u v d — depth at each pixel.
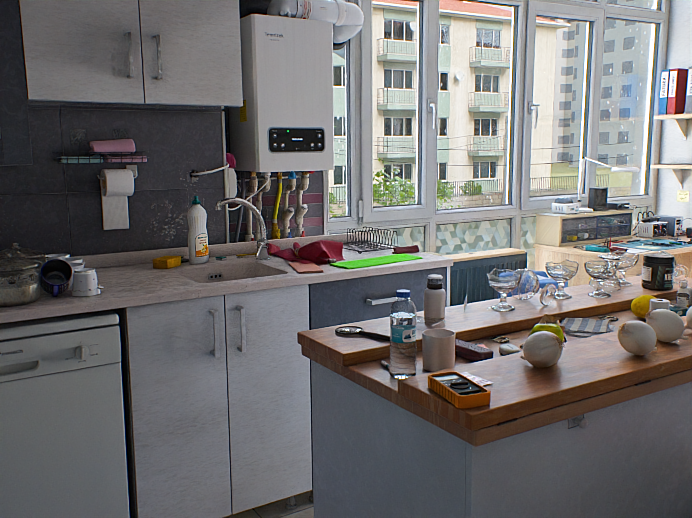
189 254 2.647
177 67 2.353
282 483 2.475
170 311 2.172
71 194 2.532
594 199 4.251
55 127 2.475
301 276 2.387
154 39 2.302
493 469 1.391
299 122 2.957
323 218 3.429
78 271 2.097
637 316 2.175
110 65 2.240
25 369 1.984
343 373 1.722
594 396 1.491
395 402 1.536
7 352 1.933
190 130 2.733
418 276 2.680
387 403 1.593
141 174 2.654
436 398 1.389
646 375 1.576
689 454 1.758
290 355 2.423
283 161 2.941
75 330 2.039
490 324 1.955
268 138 2.889
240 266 2.684
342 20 3.132
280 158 2.932
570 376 1.512
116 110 2.578
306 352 1.884
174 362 2.201
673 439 1.713
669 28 4.640
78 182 2.539
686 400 1.721
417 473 1.516
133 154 2.629
